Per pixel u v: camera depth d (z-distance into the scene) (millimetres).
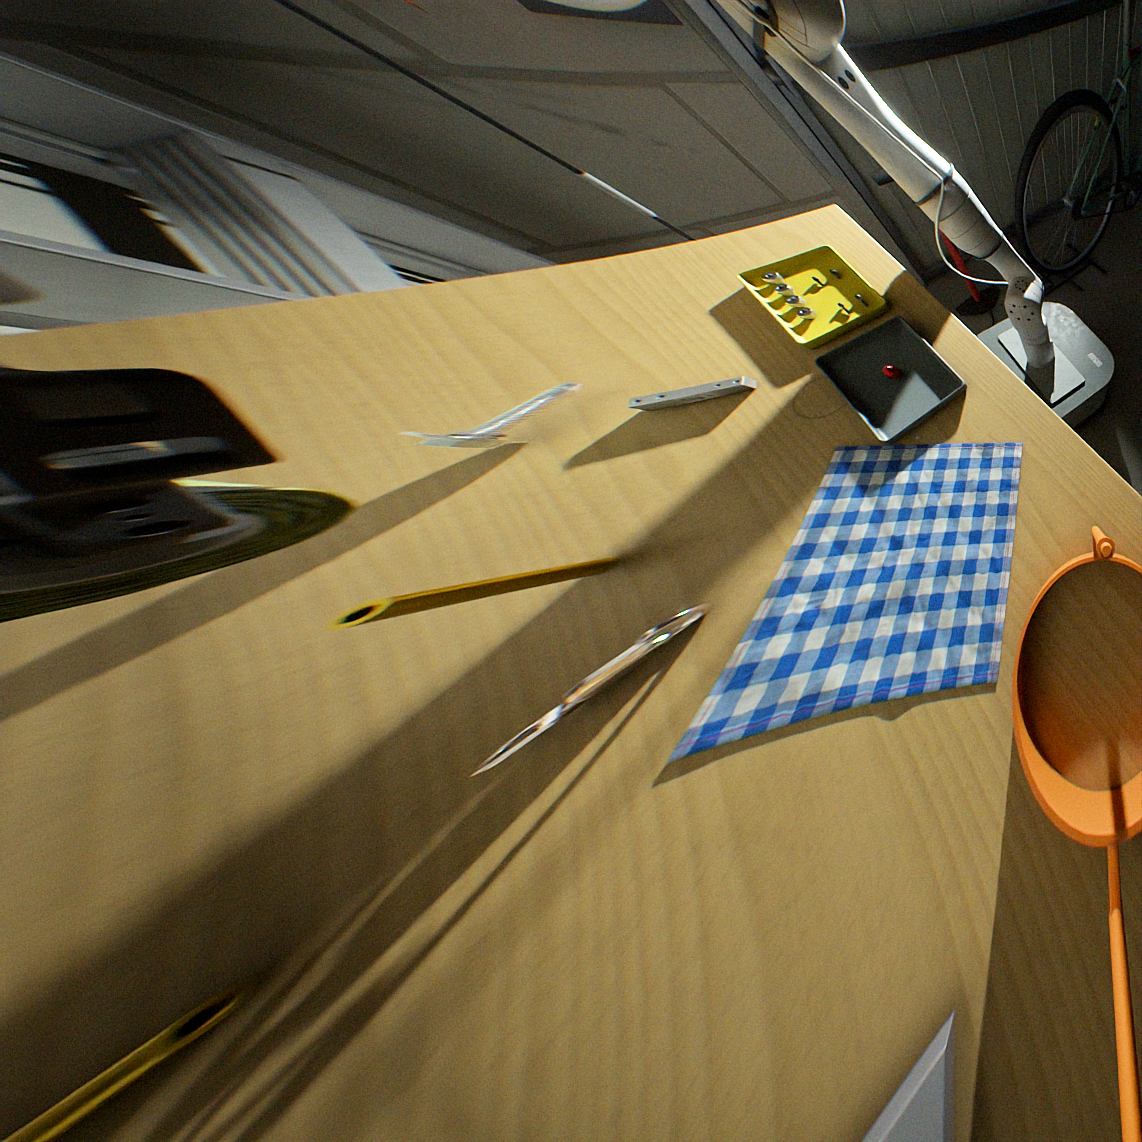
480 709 242
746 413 329
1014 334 939
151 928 221
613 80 698
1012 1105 193
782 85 809
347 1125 199
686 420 323
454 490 293
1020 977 202
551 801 226
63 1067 210
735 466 305
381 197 614
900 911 207
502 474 298
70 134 539
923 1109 185
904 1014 198
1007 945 205
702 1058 197
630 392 333
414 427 313
